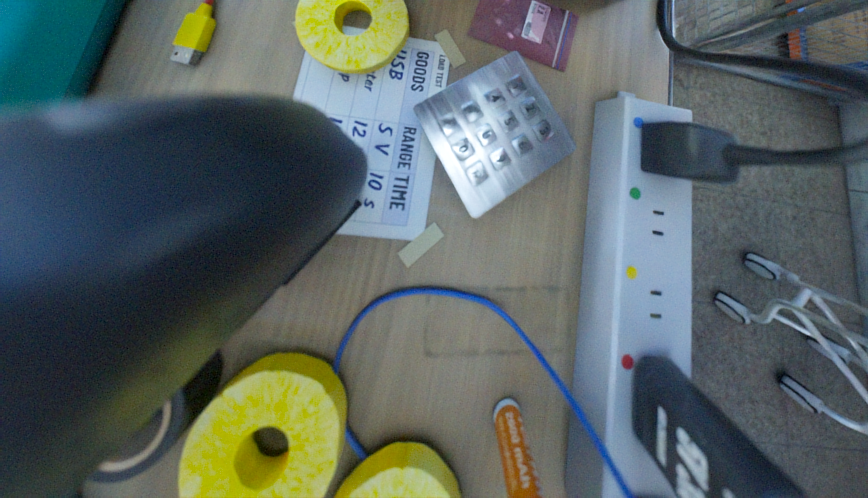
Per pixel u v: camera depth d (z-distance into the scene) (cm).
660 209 13.2
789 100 131.2
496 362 13.6
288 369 11.4
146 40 14.0
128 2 14.2
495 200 13.2
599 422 11.7
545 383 13.7
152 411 6.5
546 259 14.8
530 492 9.8
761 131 125.5
